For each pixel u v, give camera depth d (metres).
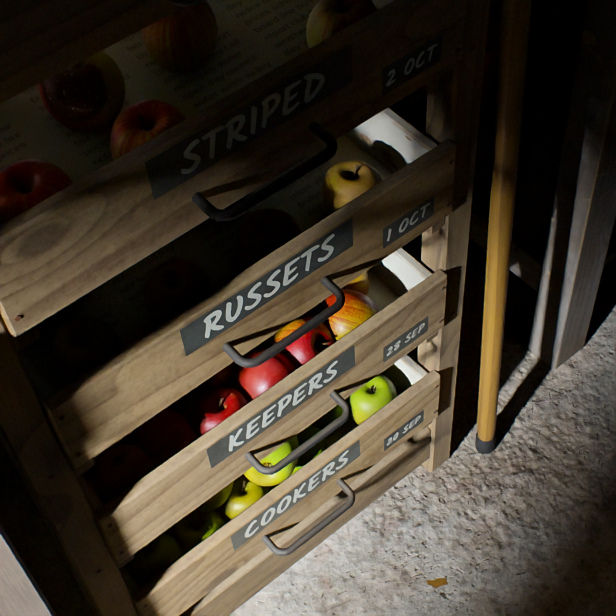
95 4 0.676
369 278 1.330
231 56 0.983
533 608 1.454
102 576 1.138
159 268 1.018
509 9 1.012
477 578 1.485
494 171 1.175
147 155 0.789
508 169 1.163
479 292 1.792
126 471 1.101
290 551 1.307
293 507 1.326
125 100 0.954
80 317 1.063
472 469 1.589
